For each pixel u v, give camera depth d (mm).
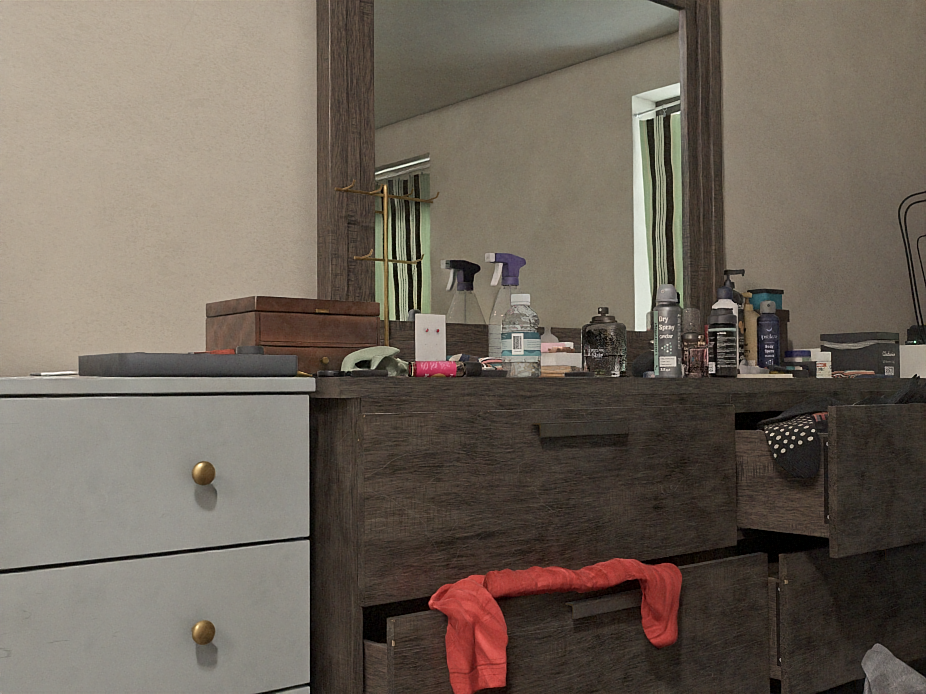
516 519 1626
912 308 3495
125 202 1798
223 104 1921
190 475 1332
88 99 1763
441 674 1442
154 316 1825
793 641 1910
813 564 1958
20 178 1689
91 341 1754
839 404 1986
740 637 1868
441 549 1531
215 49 1914
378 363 1679
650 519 1824
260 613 1389
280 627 1407
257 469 1392
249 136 1952
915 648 2186
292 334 1720
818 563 1969
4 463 1191
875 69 3391
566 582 1557
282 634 1408
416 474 1507
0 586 1184
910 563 2184
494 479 1600
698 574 1799
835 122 3230
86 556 1246
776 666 1937
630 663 1684
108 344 1772
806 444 1876
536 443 1658
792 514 1917
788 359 2812
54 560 1222
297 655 1422
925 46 3608
